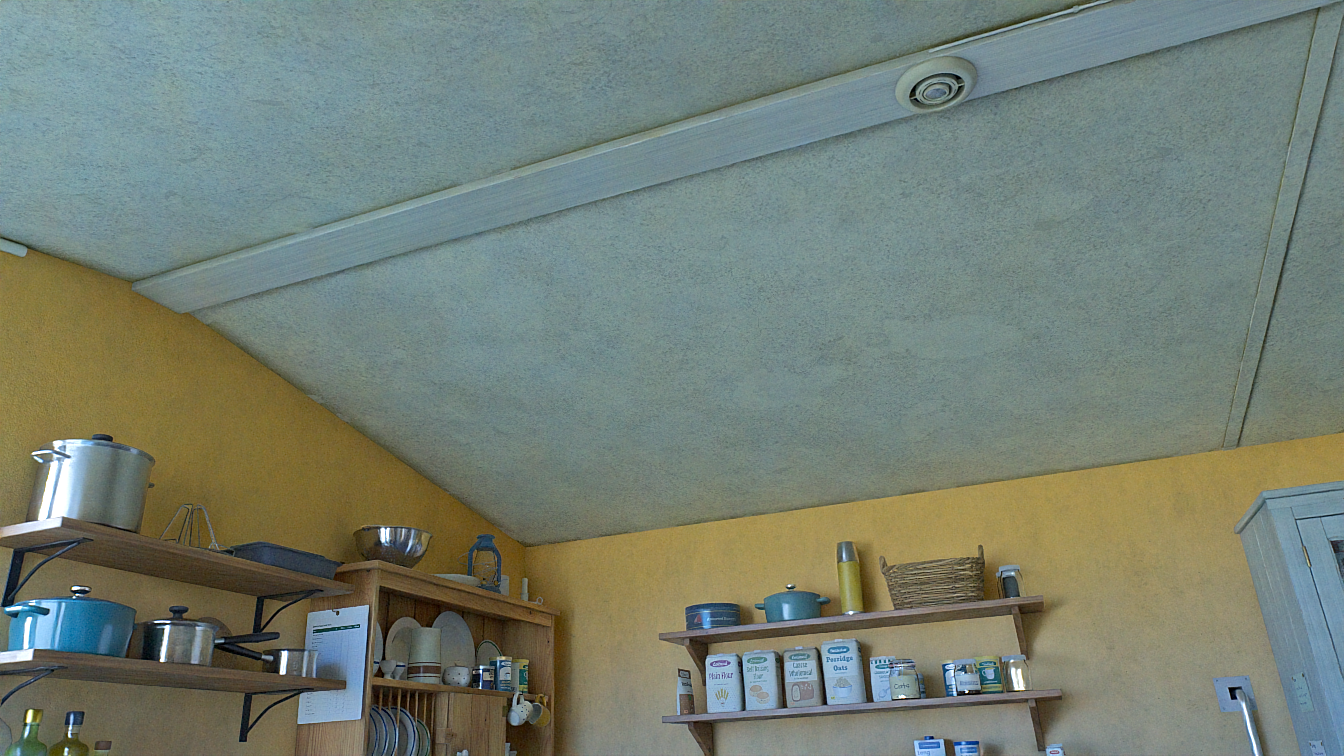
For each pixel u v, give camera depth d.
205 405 2.454
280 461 2.672
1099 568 3.049
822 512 3.468
